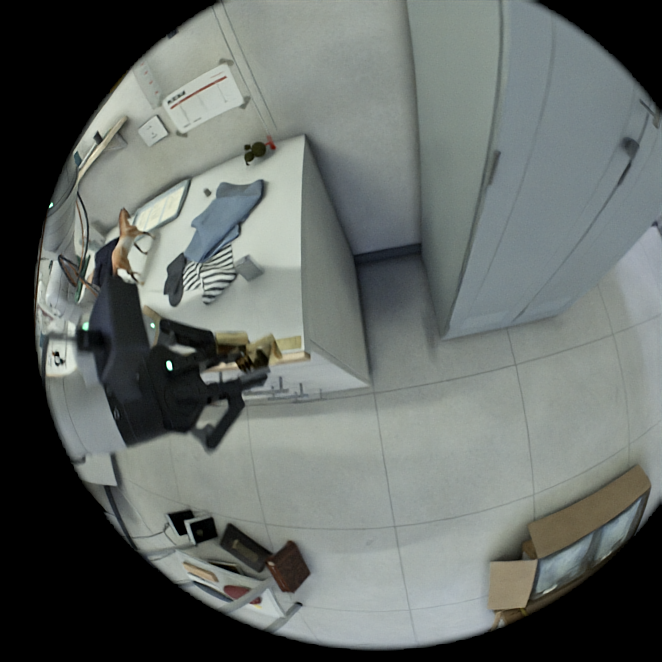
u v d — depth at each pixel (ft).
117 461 3.646
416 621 2.140
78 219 1.870
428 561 2.748
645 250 3.885
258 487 3.424
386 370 3.869
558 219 1.439
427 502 3.136
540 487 2.934
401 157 2.658
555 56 0.487
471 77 0.867
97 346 0.265
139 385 0.494
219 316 1.632
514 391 3.518
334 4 1.018
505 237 1.591
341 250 3.269
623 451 2.771
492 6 0.392
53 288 0.648
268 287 1.652
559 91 0.640
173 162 2.017
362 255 4.252
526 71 0.591
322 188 2.695
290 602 2.465
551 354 3.607
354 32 1.317
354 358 2.879
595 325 3.621
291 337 1.517
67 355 1.847
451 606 2.244
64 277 0.750
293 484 3.414
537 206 1.321
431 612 2.229
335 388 3.368
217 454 3.659
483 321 3.211
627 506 1.834
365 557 2.879
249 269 1.594
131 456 3.697
